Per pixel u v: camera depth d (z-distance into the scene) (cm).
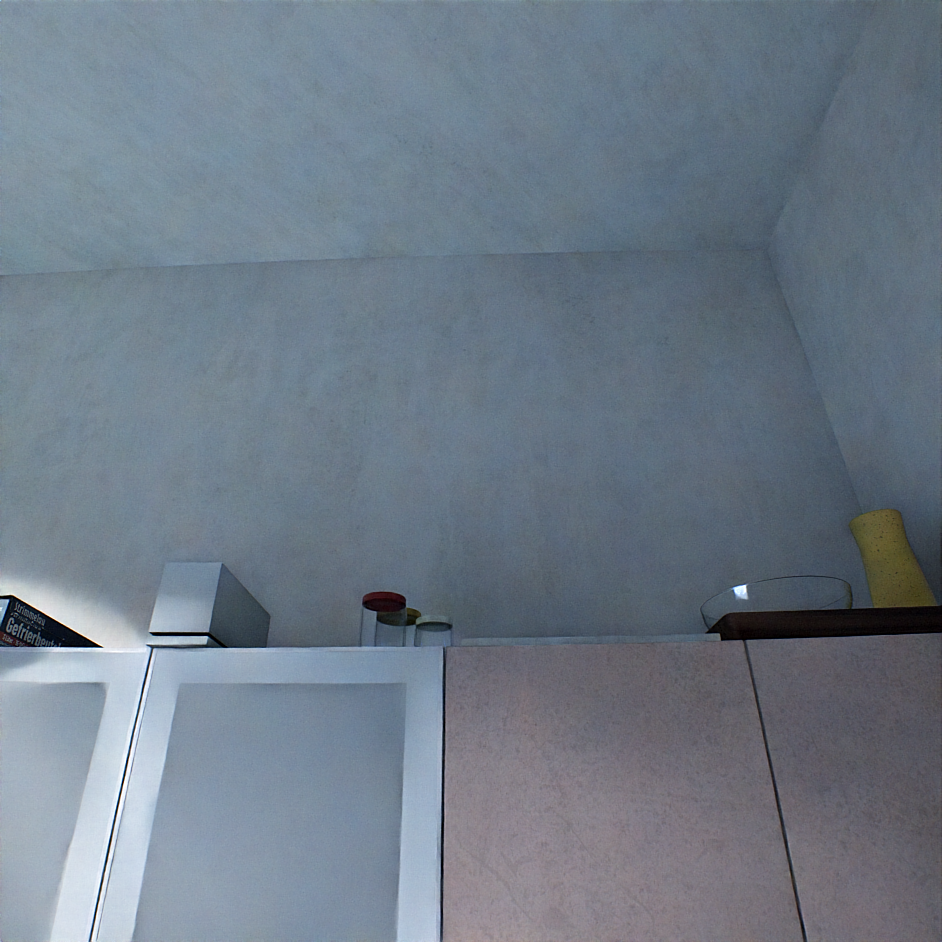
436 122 142.2
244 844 72.5
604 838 71.8
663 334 158.4
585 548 129.7
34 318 168.7
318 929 68.0
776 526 130.8
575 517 133.3
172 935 67.9
